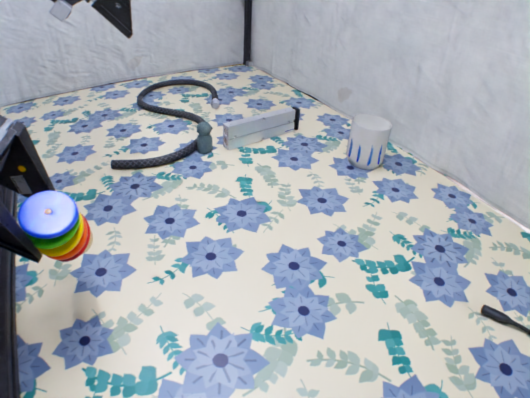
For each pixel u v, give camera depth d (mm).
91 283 445
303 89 1056
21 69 946
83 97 1006
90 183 634
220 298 437
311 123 872
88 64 1040
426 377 347
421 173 697
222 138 790
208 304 428
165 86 1076
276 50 1124
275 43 1118
